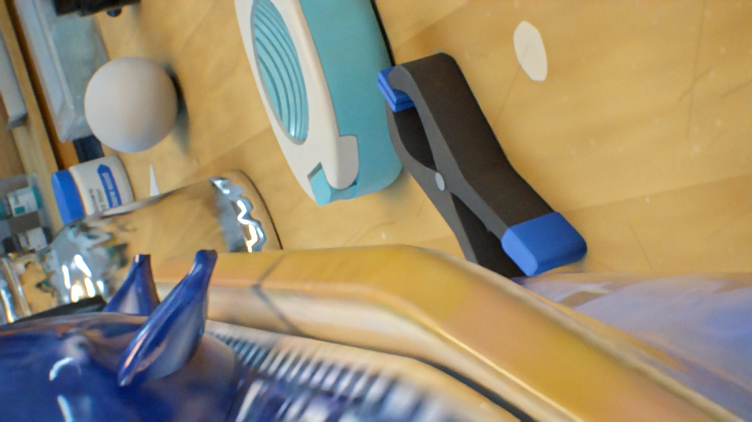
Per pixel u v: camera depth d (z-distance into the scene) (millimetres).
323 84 540
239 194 812
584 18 404
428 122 488
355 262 117
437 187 498
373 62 546
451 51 498
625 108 397
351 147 549
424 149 517
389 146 556
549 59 431
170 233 791
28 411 142
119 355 145
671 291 160
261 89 612
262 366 147
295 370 135
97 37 1166
